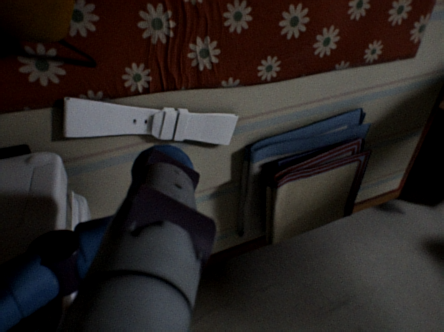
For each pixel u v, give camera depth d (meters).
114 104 0.195
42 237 0.108
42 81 0.173
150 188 0.064
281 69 0.227
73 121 0.188
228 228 0.317
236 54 0.207
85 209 0.206
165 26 0.180
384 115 0.303
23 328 0.133
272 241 0.305
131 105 0.202
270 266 0.378
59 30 0.132
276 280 0.364
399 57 0.264
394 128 0.322
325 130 0.274
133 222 0.056
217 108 0.228
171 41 0.186
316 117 0.271
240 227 0.320
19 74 0.167
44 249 0.103
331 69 0.244
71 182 0.219
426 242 0.398
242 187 0.286
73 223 0.176
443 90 0.318
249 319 0.332
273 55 0.218
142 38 0.179
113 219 0.064
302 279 0.364
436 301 0.341
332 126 0.274
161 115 0.208
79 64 0.175
